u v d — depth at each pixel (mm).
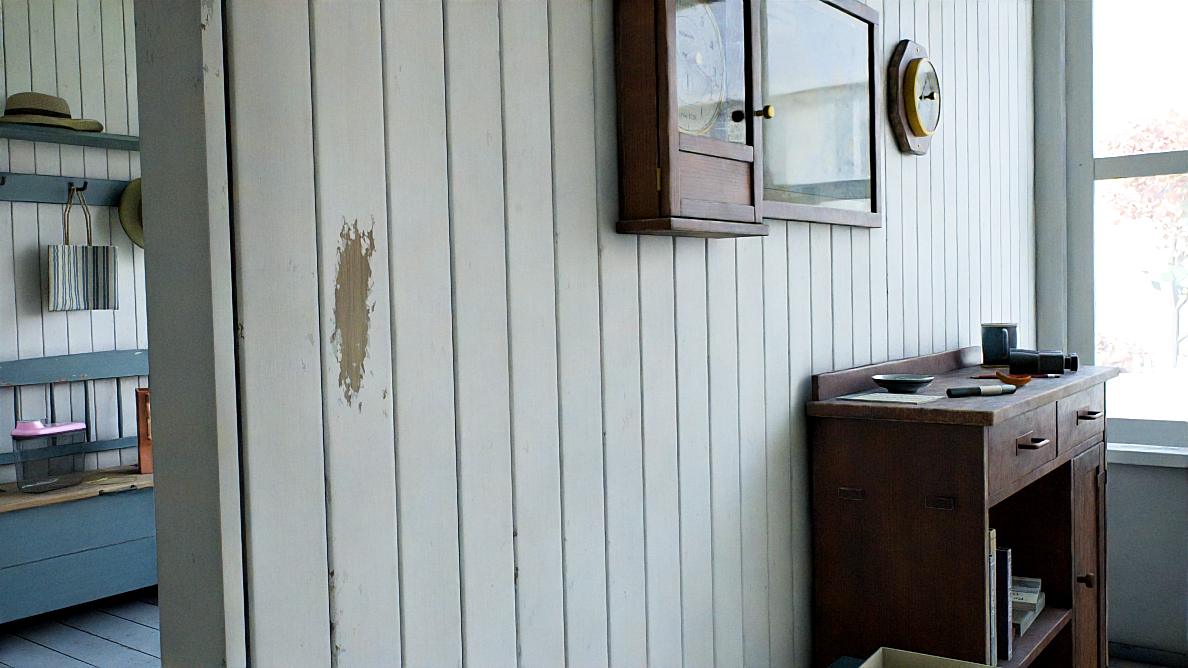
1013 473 1764
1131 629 2939
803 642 1815
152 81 929
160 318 939
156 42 922
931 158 2323
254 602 929
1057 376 2110
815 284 1849
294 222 961
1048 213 3007
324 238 989
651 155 1331
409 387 1076
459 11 1132
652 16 1320
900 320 2177
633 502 1399
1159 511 2883
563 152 1277
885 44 2105
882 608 1742
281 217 950
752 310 1663
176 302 922
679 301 1490
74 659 3164
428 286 1097
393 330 1060
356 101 1019
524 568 1222
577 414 1302
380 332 1044
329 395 994
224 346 898
